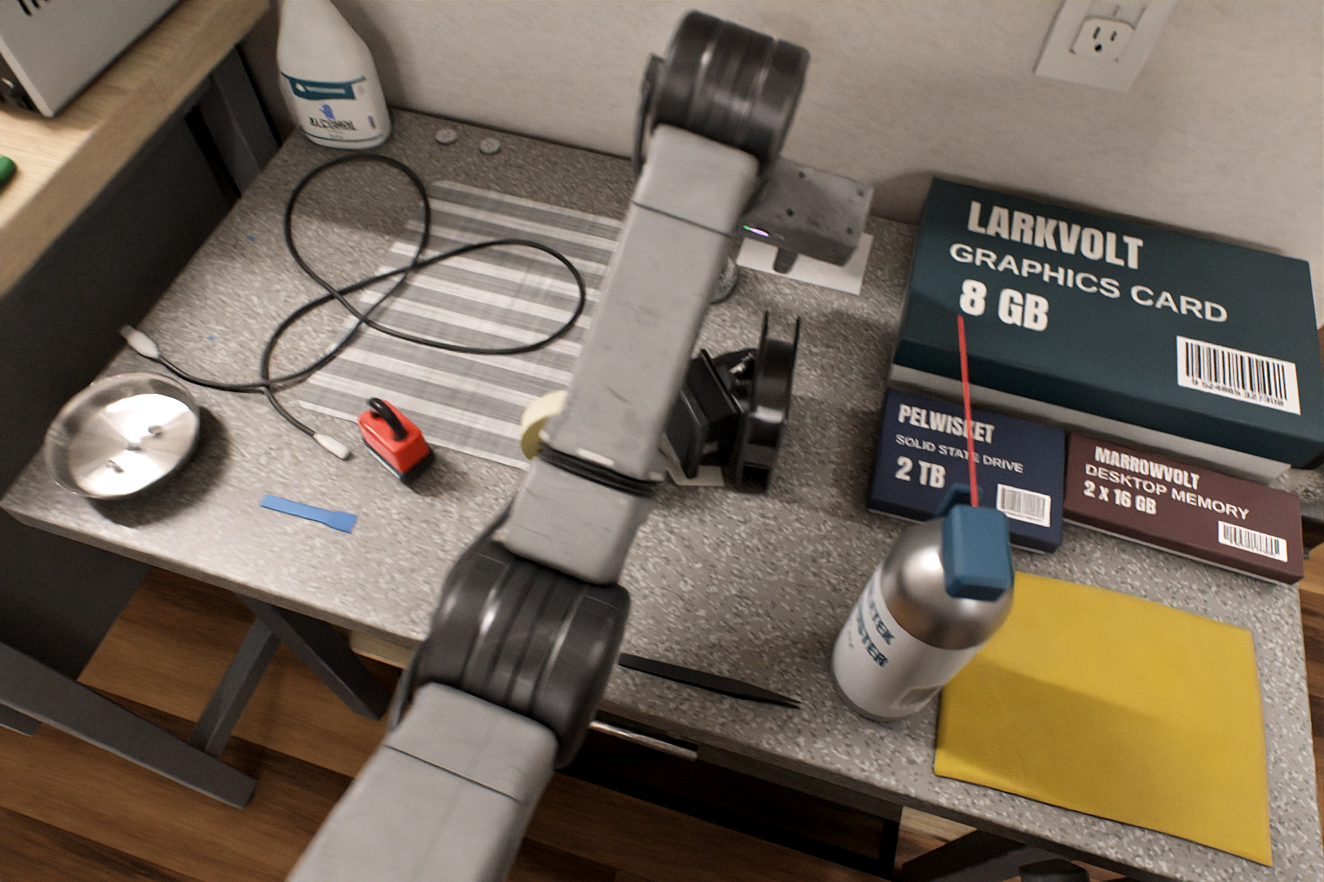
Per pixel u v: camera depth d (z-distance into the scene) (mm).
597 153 840
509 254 746
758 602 588
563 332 699
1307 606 1391
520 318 710
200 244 889
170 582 1376
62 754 1237
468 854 336
